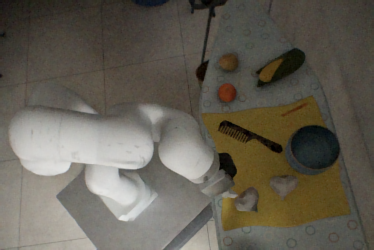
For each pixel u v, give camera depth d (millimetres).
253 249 631
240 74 751
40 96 428
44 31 1965
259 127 705
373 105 575
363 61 587
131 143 378
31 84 1857
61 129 345
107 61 1846
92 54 1872
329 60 737
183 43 1825
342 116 712
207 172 457
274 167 675
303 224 634
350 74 645
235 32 787
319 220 633
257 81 740
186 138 409
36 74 1874
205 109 734
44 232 1581
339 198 641
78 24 1951
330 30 708
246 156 689
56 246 1553
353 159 688
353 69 629
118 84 1791
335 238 620
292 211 643
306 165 650
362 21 570
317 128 633
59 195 900
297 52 685
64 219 1590
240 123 713
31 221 1606
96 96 1783
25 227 1600
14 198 1654
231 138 705
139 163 398
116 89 1782
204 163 441
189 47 1812
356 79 623
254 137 695
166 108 448
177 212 848
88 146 362
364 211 673
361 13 570
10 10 2048
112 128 372
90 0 1998
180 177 876
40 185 1659
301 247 622
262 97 727
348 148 705
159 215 851
